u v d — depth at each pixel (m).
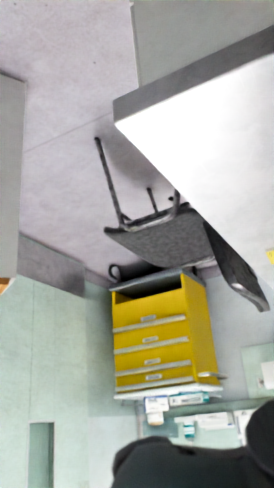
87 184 2.120
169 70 0.407
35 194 2.163
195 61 0.388
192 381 2.705
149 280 2.966
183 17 0.424
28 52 1.367
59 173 2.010
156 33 0.436
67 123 1.693
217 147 0.461
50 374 2.430
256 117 0.421
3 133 1.338
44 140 1.777
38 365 2.363
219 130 0.434
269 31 0.358
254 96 0.393
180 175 0.506
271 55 0.350
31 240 2.616
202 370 2.691
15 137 1.357
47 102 1.578
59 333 2.606
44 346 2.451
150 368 2.697
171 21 0.431
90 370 2.874
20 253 2.489
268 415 0.057
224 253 1.350
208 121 0.420
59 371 2.507
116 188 2.179
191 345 2.654
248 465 0.050
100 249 2.884
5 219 1.216
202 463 0.051
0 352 2.145
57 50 1.370
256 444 0.052
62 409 2.437
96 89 1.540
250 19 0.380
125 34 1.337
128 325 2.926
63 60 1.408
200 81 0.376
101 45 1.367
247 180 0.530
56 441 2.322
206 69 0.377
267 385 2.758
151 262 1.946
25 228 2.500
